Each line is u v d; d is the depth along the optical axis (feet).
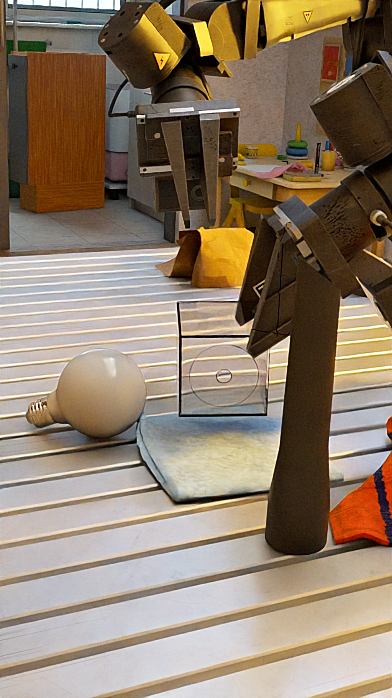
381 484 2.379
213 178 2.909
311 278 2.009
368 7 3.491
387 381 3.307
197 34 3.098
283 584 2.056
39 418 2.736
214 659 1.800
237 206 14.583
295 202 2.616
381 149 2.428
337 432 2.877
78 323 3.783
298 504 2.137
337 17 3.449
